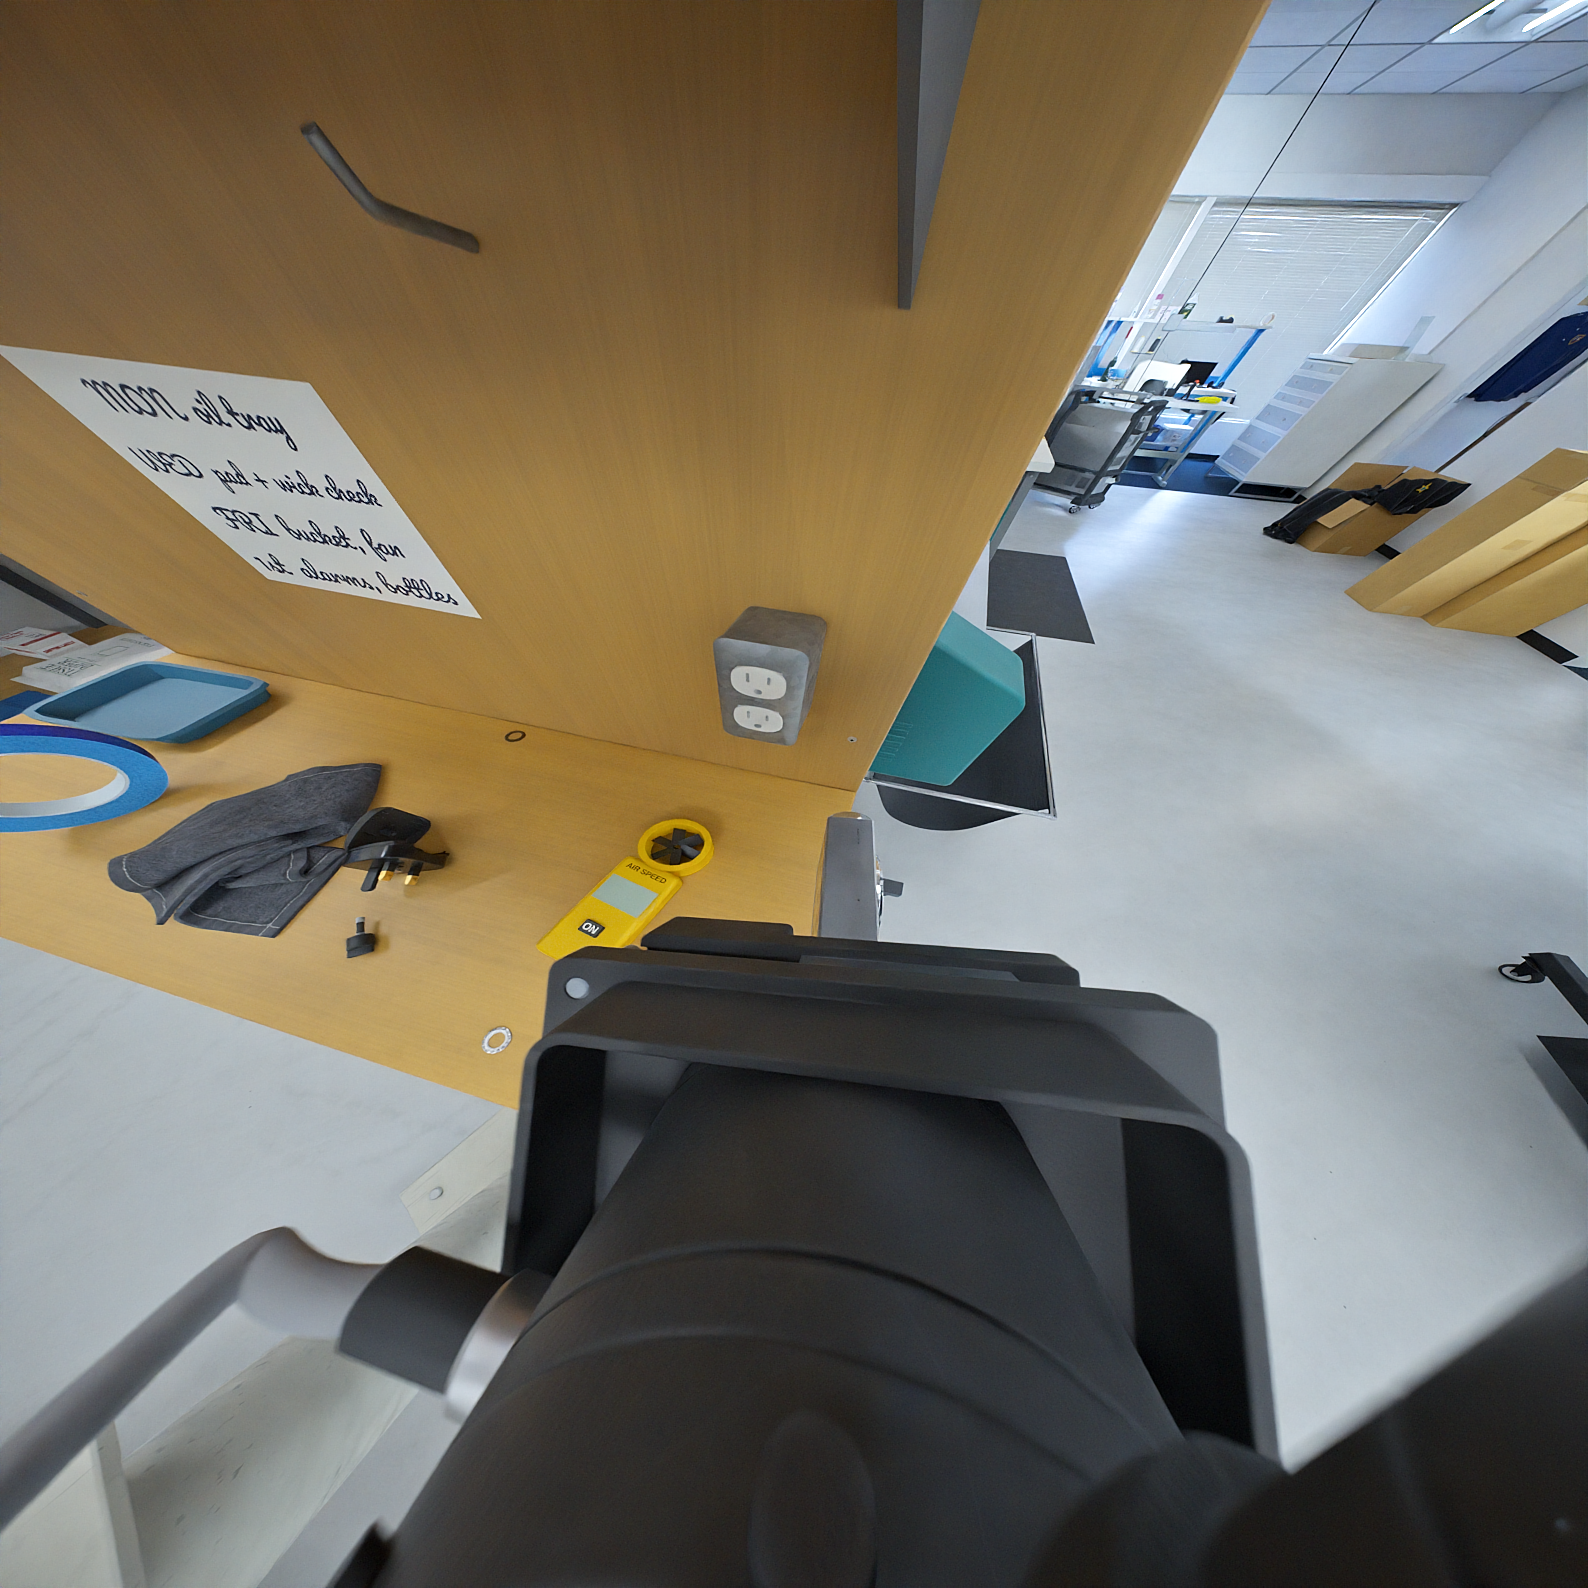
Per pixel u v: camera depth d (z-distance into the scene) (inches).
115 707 17.98
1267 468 163.51
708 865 14.24
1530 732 73.76
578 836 14.79
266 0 4.30
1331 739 70.27
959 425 5.97
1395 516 120.15
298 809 13.97
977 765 37.94
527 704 16.83
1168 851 53.89
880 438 6.32
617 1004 2.53
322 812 13.86
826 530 7.75
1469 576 93.50
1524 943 47.47
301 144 5.11
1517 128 133.68
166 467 10.25
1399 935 47.51
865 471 6.75
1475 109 132.73
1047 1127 2.37
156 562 14.14
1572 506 80.36
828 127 4.18
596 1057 2.74
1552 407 106.01
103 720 17.44
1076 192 4.17
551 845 14.51
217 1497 10.72
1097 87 3.70
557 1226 2.39
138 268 6.68
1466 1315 29.07
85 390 8.88
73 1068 34.97
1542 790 64.14
